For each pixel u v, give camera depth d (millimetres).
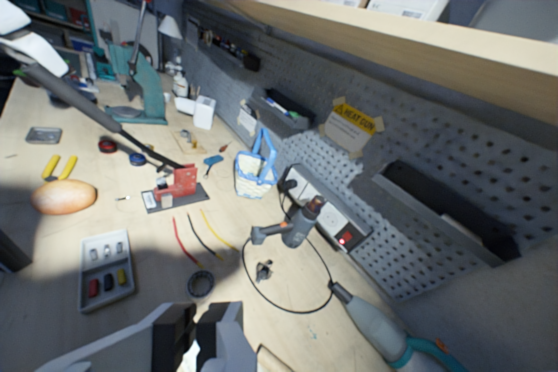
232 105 937
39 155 496
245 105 851
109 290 332
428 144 406
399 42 232
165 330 63
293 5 314
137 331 59
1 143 483
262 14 499
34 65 237
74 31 2268
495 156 321
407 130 409
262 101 634
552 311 321
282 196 756
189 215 515
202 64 1110
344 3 297
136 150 650
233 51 767
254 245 517
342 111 512
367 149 505
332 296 490
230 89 925
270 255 518
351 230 507
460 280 406
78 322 293
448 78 286
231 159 832
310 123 588
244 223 573
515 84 196
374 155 494
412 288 458
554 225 289
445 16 267
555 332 322
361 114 475
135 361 58
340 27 286
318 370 357
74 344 275
